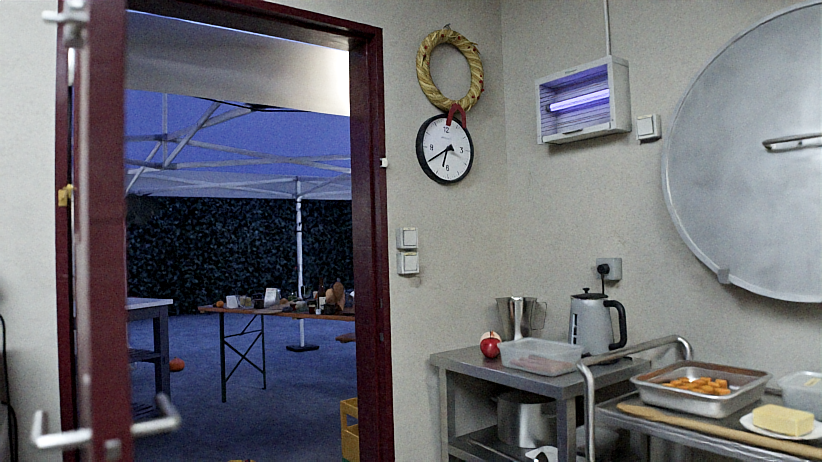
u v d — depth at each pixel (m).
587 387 1.325
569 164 2.034
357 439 2.302
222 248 9.941
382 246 1.909
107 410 0.564
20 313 1.278
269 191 6.284
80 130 0.757
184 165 3.823
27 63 1.305
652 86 1.753
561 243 2.069
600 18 1.911
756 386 1.321
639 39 1.788
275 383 4.861
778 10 1.427
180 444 3.366
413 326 1.978
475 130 2.201
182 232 9.863
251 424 3.744
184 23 1.937
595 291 1.944
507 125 2.296
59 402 1.317
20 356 1.273
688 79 1.653
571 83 2.011
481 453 1.847
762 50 1.449
